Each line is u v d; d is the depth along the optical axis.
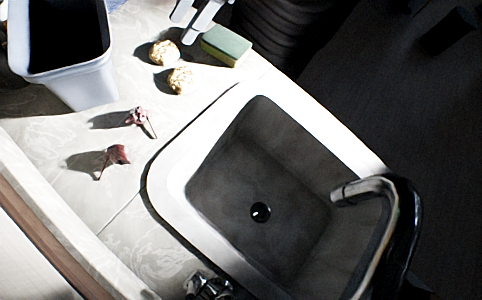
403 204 0.121
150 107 0.400
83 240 0.257
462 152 1.811
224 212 0.502
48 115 0.352
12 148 0.294
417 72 2.054
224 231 0.488
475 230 1.533
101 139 0.361
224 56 0.451
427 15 2.653
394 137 1.636
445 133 1.835
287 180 0.561
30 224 0.202
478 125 2.037
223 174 0.531
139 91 0.405
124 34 0.442
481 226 1.563
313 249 0.515
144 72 0.421
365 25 2.105
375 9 2.301
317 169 0.511
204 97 0.430
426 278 1.292
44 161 0.327
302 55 0.740
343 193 0.210
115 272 0.255
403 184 0.136
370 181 0.176
